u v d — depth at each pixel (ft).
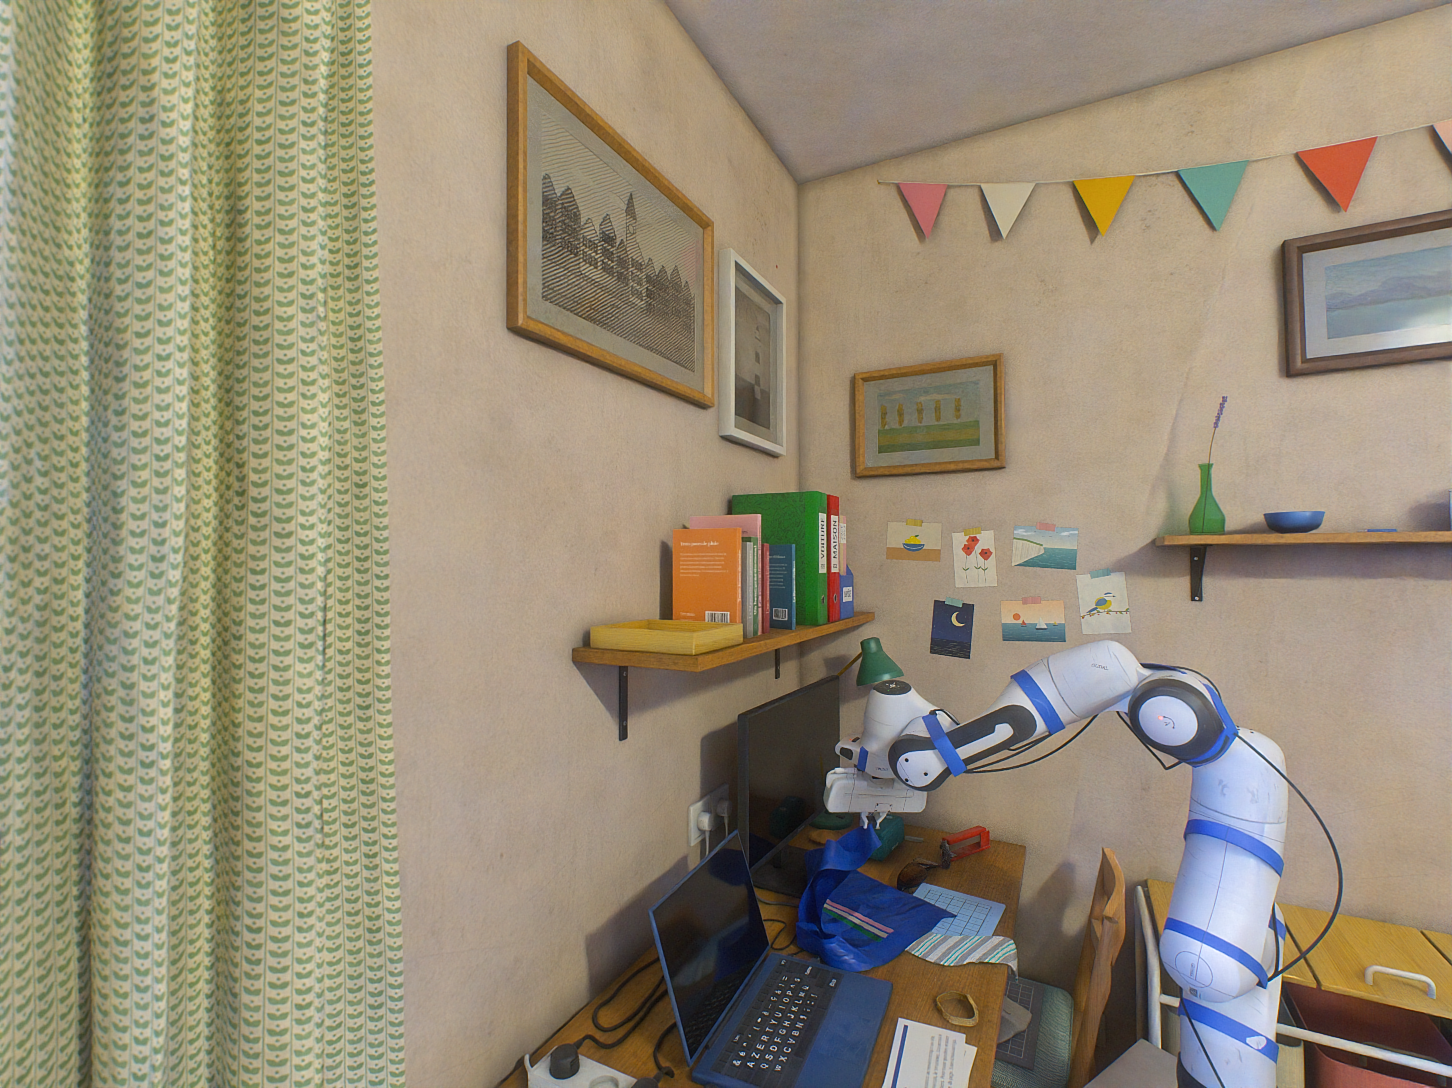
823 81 5.289
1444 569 4.516
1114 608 5.394
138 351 1.499
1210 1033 3.074
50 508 1.522
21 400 1.383
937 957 3.991
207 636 1.820
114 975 1.469
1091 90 5.396
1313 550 4.832
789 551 4.596
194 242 1.797
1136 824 5.296
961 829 5.898
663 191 4.399
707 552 4.125
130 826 1.462
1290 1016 4.272
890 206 6.306
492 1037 3.095
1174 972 2.992
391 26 2.696
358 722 2.020
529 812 3.322
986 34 4.821
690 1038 3.117
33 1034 1.449
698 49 4.949
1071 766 5.514
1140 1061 3.850
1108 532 5.427
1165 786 5.213
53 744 1.534
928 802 6.033
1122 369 5.406
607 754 3.881
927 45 4.922
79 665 1.631
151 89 1.509
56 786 1.541
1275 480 4.941
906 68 5.151
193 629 1.777
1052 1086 4.233
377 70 2.639
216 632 1.815
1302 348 4.830
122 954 1.462
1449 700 4.491
